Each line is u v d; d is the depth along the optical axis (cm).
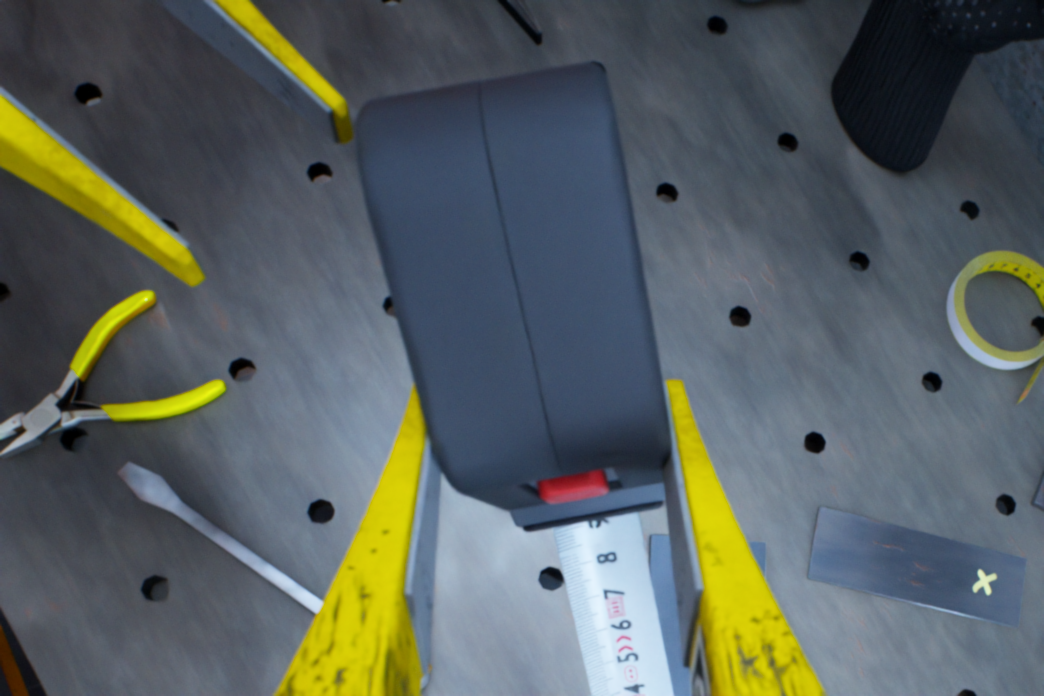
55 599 50.3
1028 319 64.8
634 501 22.5
